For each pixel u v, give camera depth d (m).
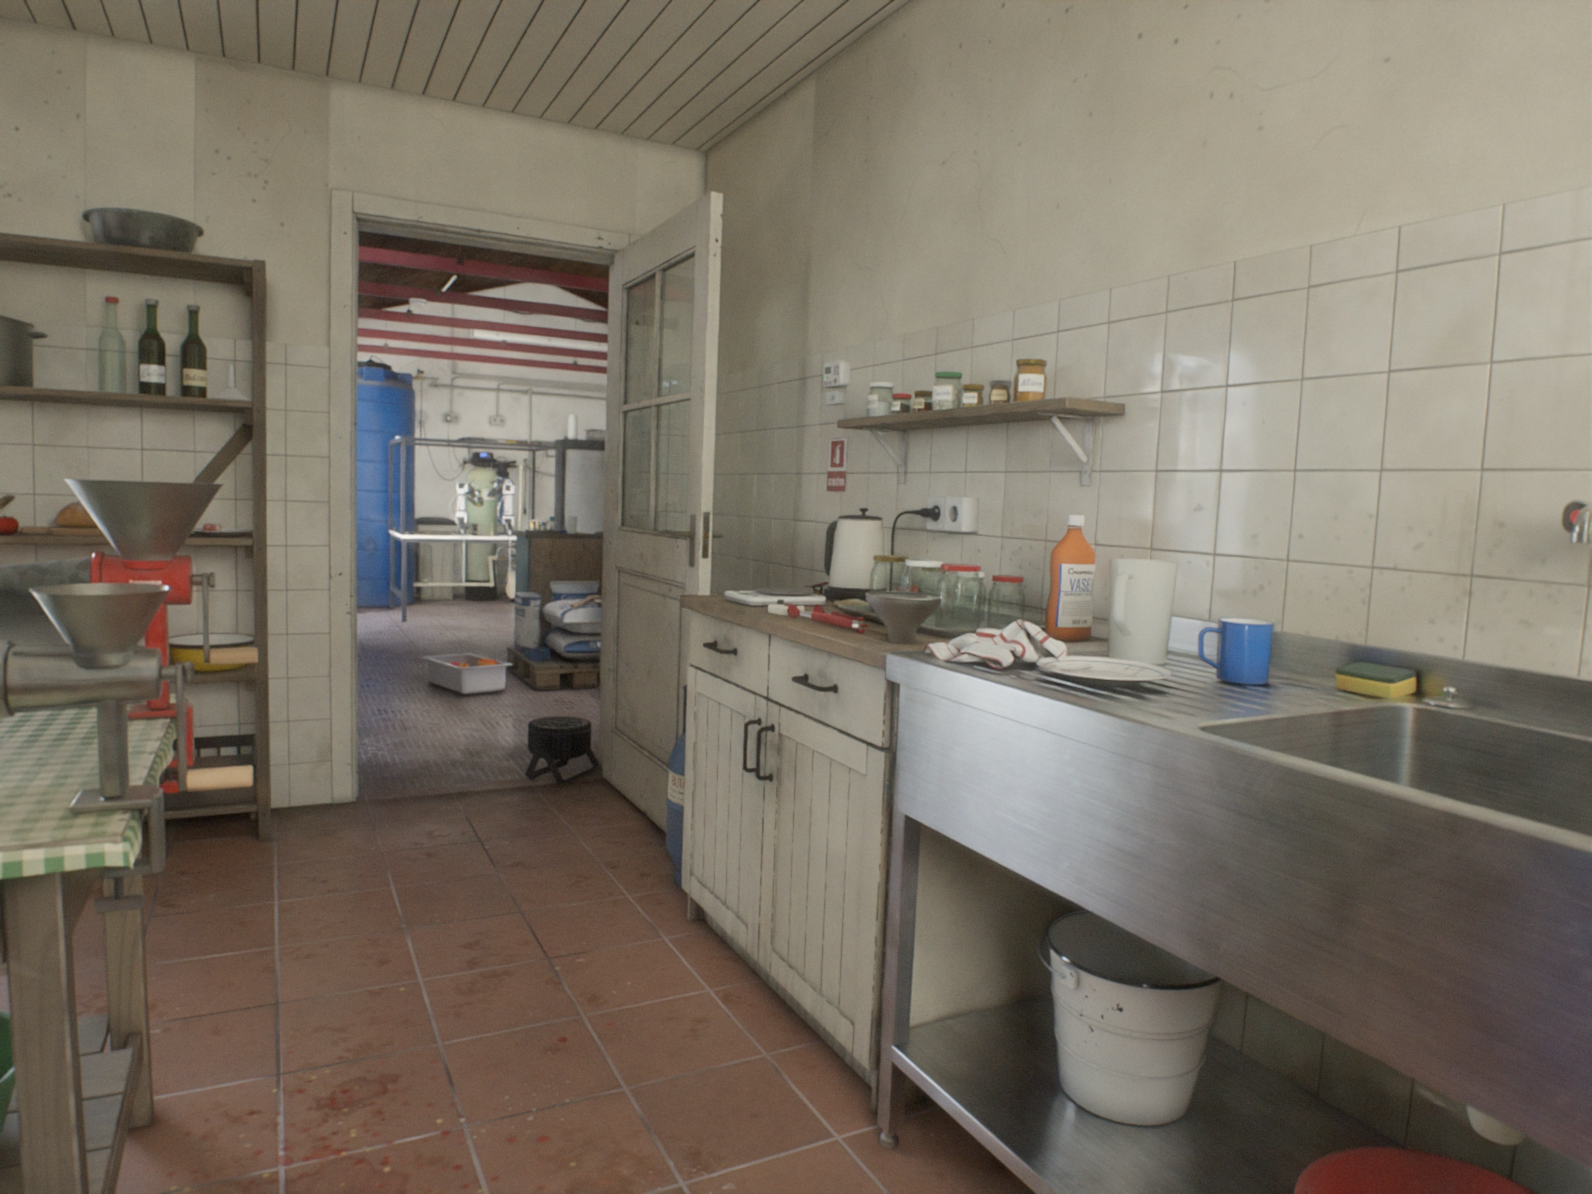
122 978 1.668
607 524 4.054
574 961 2.425
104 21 2.896
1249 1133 1.508
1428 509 1.479
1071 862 1.316
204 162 3.157
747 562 3.627
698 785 2.583
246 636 3.261
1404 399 1.509
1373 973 0.947
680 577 3.210
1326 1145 1.480
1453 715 1.349
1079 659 1.619
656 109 3.513
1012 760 1.421
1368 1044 0.950
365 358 9.943
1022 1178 1.428
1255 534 1.750
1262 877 1.058
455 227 3.536
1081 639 2.001
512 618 8.811
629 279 3.642
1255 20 1.726
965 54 2.462
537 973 2.355
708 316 3.001
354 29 2.939
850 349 2.972
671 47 3.015
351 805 3.522
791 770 2.119
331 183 3.336
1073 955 1.714
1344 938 0.974
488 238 3.634
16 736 1.398
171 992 2.171
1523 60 1.344
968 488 2.476
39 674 1.063
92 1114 1.426
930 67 2.594
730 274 3.738
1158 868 1.185
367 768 3.991
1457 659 1.427
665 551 3.330
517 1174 1.647
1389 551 1.534
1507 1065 0.837
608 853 3.169
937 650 1.677
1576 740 1.214
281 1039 2.013
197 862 2.925
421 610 9.113
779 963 2.164
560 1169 1.665
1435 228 1.461
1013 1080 1.638
